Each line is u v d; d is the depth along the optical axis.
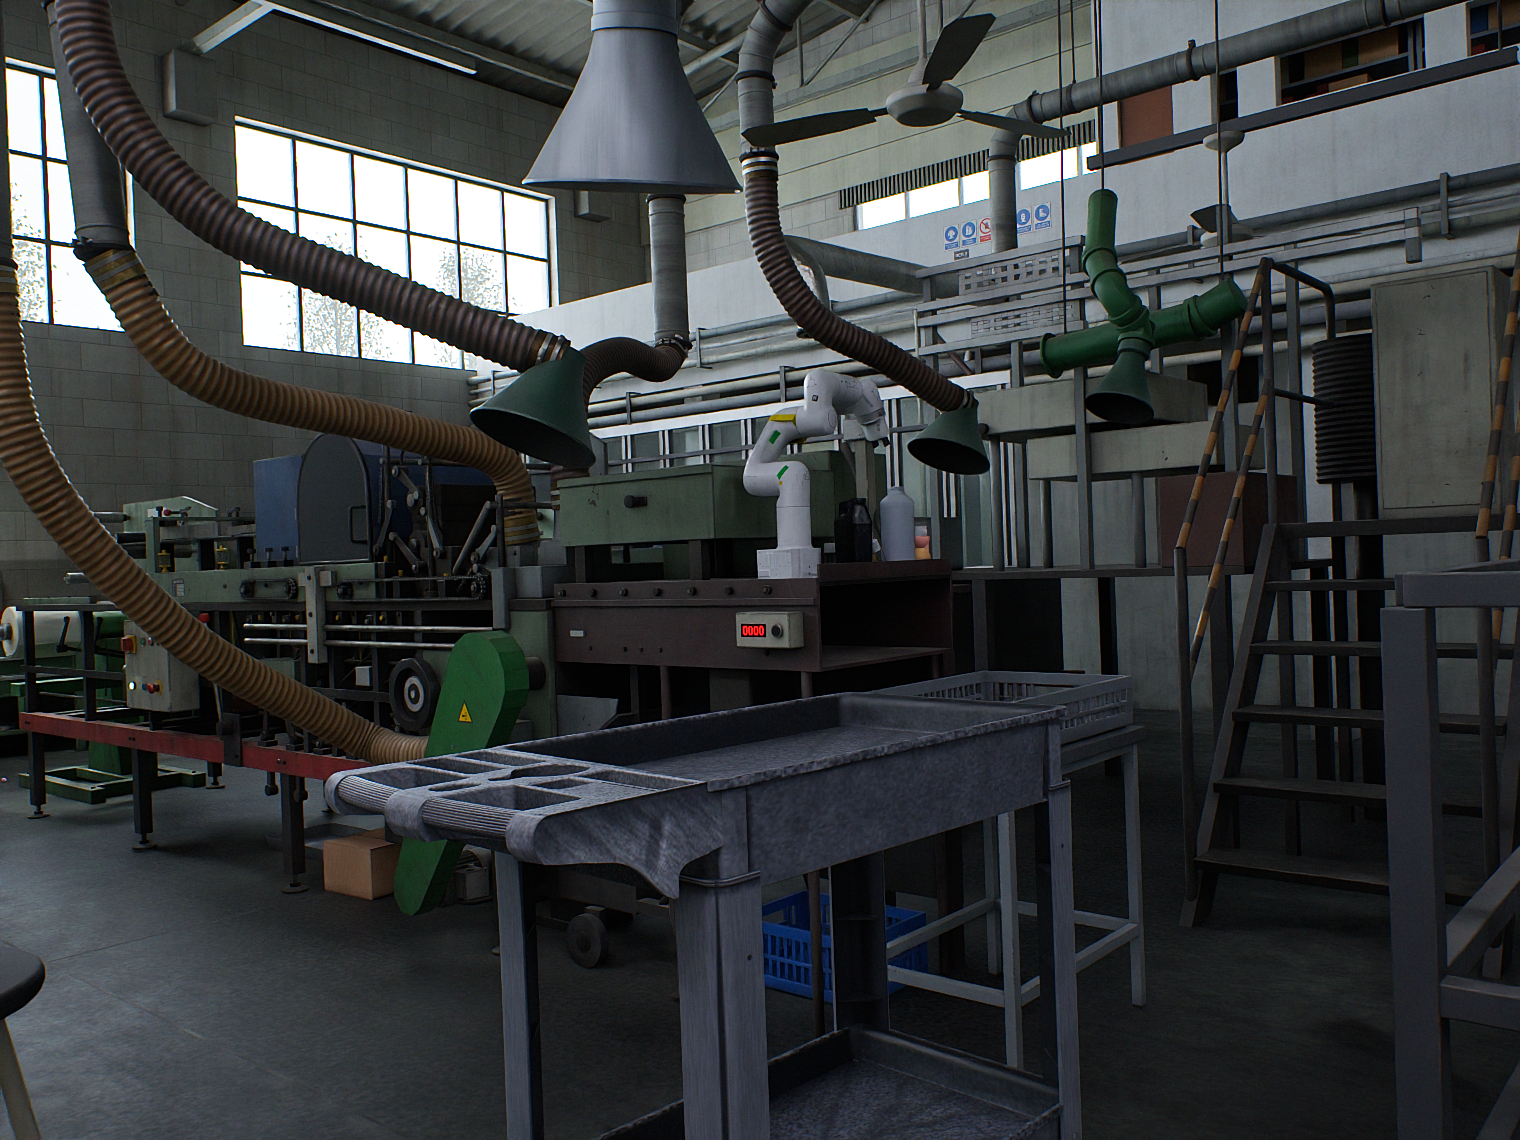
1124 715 2.861
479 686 3.183
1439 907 1.450
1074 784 5.654
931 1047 2.060
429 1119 2.444
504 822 1.217
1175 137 5.730
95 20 2.699
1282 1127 2.279
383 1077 2.656
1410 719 1.449
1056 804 1.829
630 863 1.264
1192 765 3.527
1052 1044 1.903
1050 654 5.911
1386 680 1.464
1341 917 3.526
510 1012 1.638
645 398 9.739
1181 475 4.410
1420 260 3.893
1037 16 9.068
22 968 1.375
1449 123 6.124
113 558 3.102
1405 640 1.450
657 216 4.378
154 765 6.381
